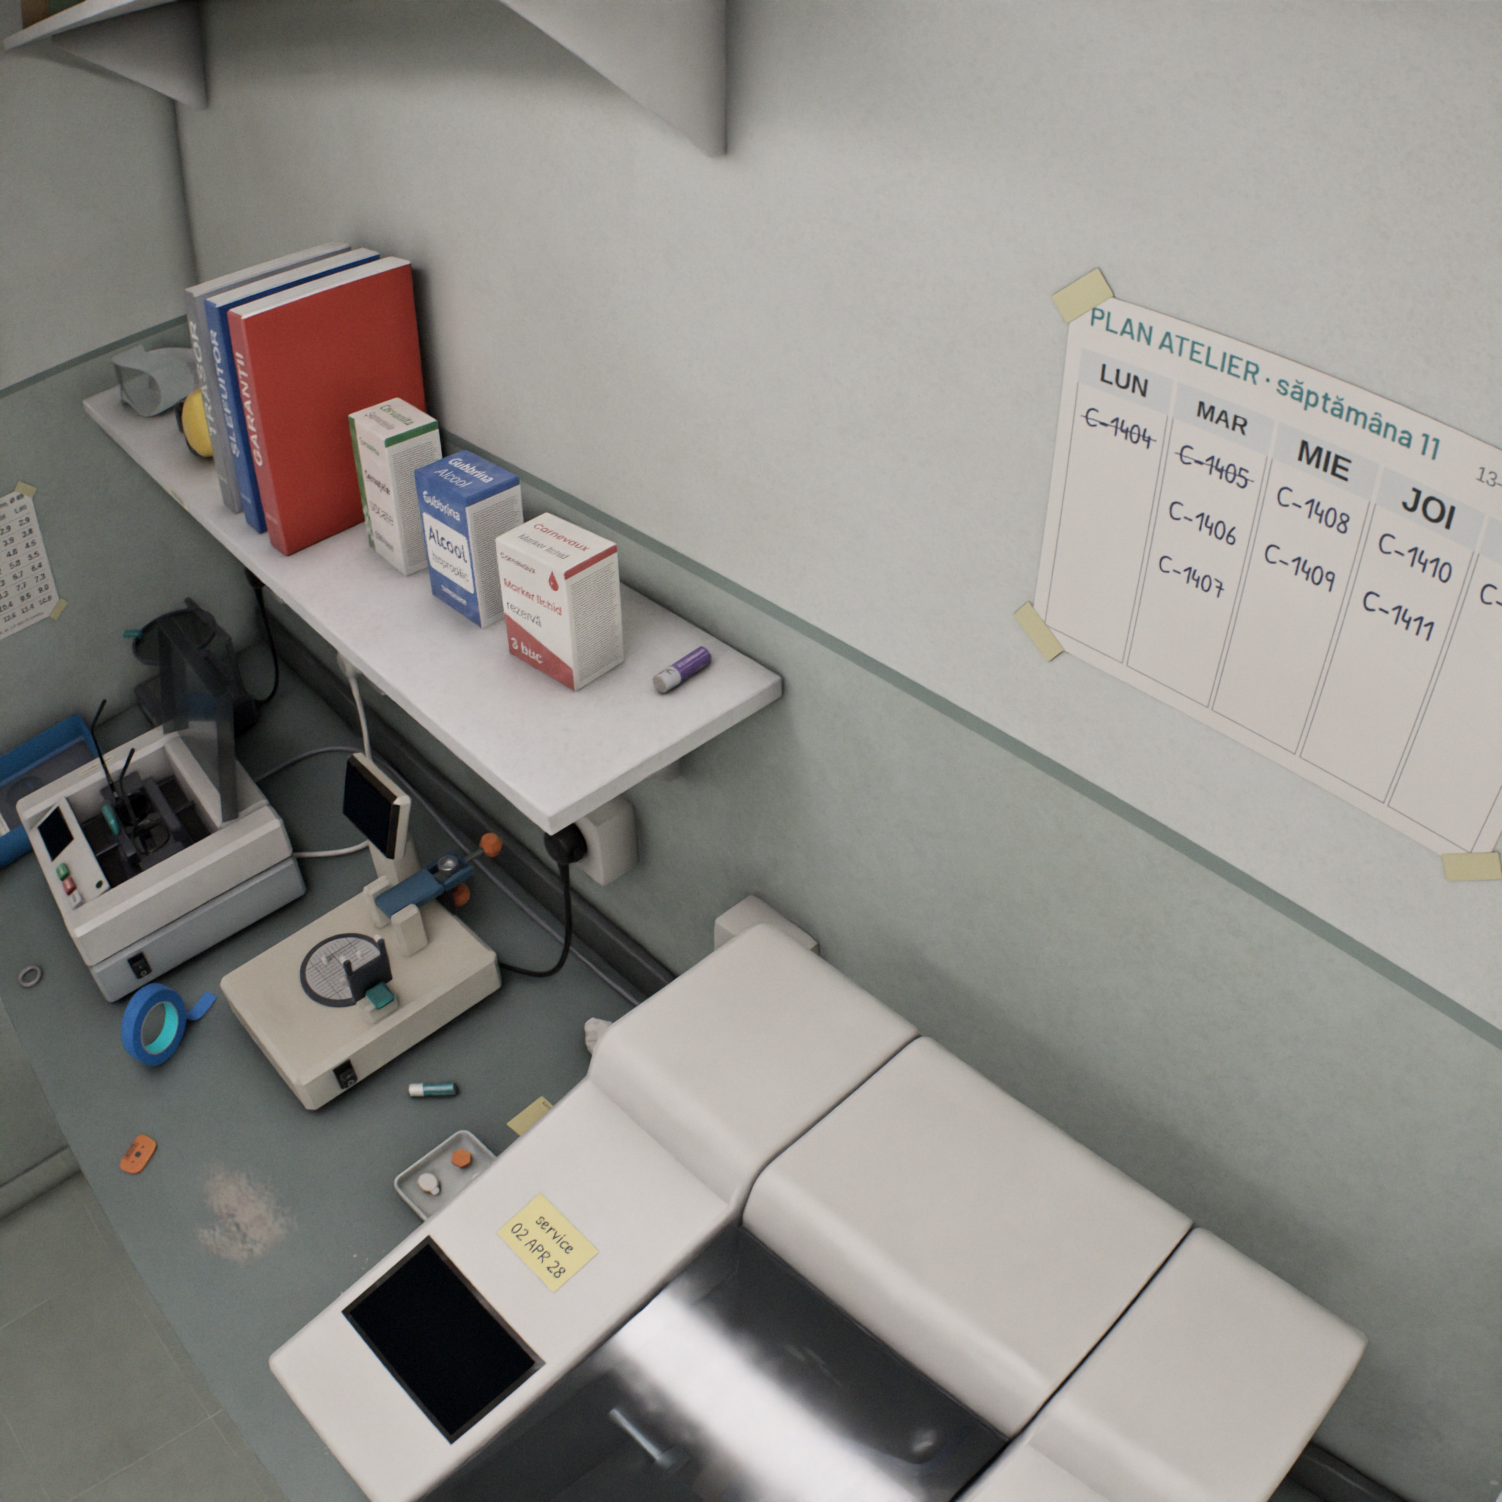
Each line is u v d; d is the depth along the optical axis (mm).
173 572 1636
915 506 690
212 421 1012
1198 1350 552
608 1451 744
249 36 1036
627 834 1131
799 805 919
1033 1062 844
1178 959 689
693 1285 687
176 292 1422
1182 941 681
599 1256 668
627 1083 727
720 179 675
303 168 1066
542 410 936
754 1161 669
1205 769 615
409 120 887
